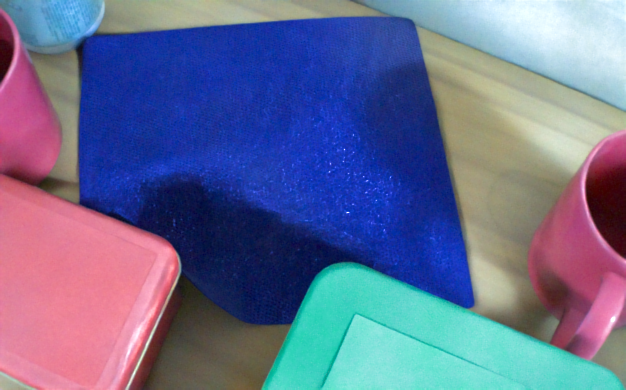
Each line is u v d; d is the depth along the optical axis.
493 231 0.461
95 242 0.382
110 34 0.511
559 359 0.339
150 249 0.382
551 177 0.476
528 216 0.465
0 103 0.386
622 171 0.418
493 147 0.483
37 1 0.442
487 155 0.481
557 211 0.401
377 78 0.499
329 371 0.335
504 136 0.486
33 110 0.421
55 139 0.462
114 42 0.505
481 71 0.505
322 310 0.346
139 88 0.493
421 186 0.469
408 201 0.465
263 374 0.424
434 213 0.462
